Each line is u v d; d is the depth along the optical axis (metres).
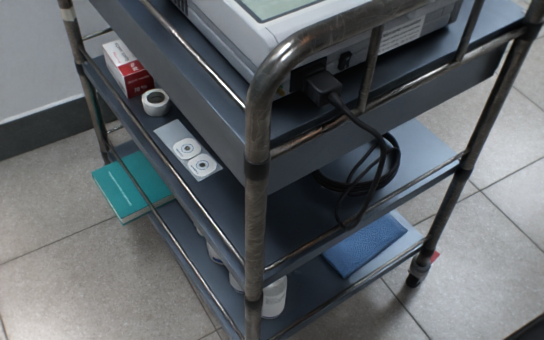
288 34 0.568
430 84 0.743
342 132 0.690
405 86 0.672
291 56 0.498
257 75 0.508
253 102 0.517
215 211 0.904
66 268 1.325
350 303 1.293
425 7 0.633
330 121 0.630
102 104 1.570
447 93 0.790
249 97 0.519
